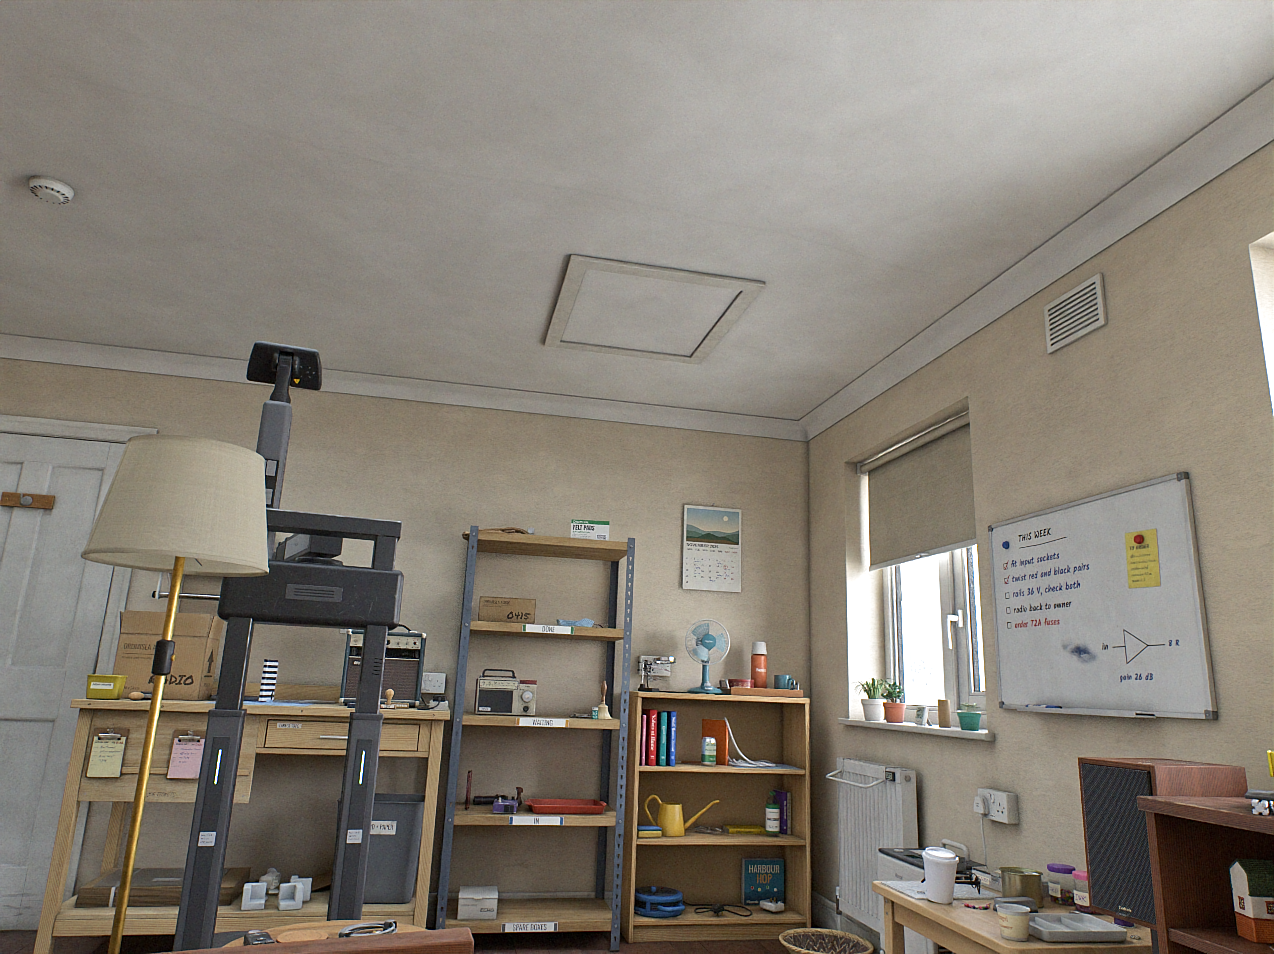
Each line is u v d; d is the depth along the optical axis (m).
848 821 3.487
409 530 3.949
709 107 2.070
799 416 4.354
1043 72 1.910
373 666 2.336
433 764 3.195
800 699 3.847
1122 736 2.258
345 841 2.209
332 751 3.137
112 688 3.030
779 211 2.505
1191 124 2.060
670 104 2.065
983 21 1.774
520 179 2.399
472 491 4.053
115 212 2.662
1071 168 2.248
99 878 3.099
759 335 3.383
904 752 3.298
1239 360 2.015
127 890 1.587
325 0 1.790
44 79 2.068
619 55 1.911
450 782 3.370
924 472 3.539
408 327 3.446
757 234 2.636
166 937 3.303
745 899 3.830
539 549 3.827
